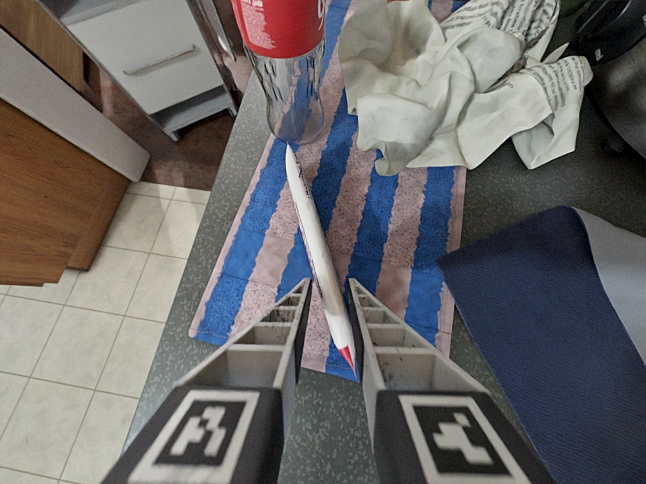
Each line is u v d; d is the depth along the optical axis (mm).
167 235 1142
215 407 52
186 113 1230
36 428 902
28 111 781
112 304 1043
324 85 224
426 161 189
